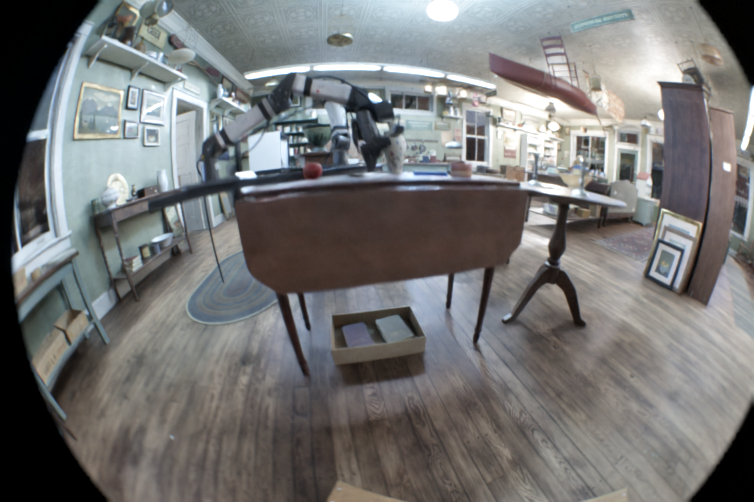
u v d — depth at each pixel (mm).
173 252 1961
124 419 282
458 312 1255
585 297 1275
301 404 689
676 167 1016
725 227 535
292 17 1997
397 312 1175
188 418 479
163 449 298
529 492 338
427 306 1321
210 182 561
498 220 713
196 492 225
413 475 461
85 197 603
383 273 663
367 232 611
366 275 651
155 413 415
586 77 2688
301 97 4958
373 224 608
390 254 650
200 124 2534
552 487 326
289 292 605
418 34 2867
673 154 1012
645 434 317
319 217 564
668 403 360
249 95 4400
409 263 675
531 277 1602
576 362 793
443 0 1372
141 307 1013
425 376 847
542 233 2683
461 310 1272
